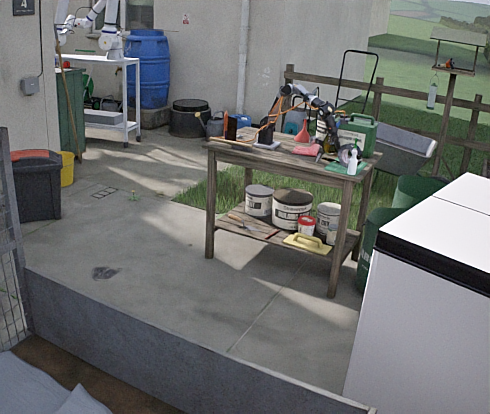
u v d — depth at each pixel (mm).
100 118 5234
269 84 5559
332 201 4096
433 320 1494
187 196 3982
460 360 1457
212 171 2880
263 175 4530
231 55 5656
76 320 1564
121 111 6755
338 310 2682
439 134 4464
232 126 2825
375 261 1596
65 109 4411
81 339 1591
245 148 2771
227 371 1297
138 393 1517
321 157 2751
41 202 3426
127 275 2893
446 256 1412
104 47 4700
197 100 5869
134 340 1446
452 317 1443
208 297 2736
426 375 1563
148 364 1456
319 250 2819
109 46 4691
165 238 3357
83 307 1517
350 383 1818
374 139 2801
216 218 3674
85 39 6632
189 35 5826
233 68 5704
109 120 5207
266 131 2830
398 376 1648
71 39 6759
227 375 1302
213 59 5788
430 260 1451
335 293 2797
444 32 4061
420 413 1618
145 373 1481
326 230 3017
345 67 7797
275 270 3048
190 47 5879
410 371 1606
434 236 1528
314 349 2367
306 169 2577
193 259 3116
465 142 4733
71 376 1557
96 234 3349
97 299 1480
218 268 3032
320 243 2829
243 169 4604
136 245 3240
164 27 5953
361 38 8313
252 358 2285
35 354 1637
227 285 2861
